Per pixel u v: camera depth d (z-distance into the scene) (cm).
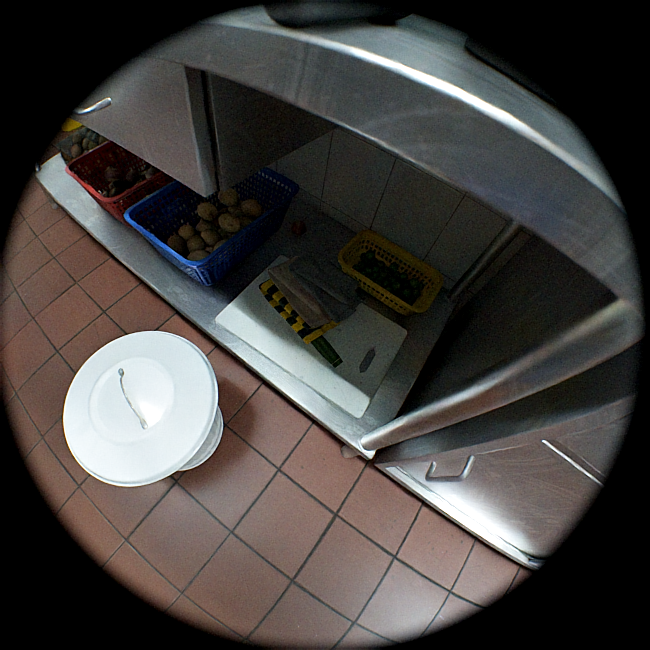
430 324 82.3
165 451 47.6
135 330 91.6
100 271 100.5
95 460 44.9
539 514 40.1
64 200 87.2
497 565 71.2
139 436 47.0
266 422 83.8
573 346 16.8
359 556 69.9
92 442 45.7
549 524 40.4
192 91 21.5
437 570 69.8
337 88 13.6
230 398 85.7
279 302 74.8
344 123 14.8
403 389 71.4
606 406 17.8
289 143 35.9
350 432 64.5
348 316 76.4
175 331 93.6
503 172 11.9
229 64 15.8
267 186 86.8
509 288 57.4
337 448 83.2
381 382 71.4
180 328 94.4
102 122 32.4
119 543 62.5
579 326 16.3
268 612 60.7
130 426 47.7
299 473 78.4
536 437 24.9
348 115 14.4
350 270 78.8
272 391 88.6
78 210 85.6
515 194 12.2
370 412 67.4
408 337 79.1
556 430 22.6
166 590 59.1
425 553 71.8
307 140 38.7
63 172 94.5
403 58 12.1
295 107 32.4
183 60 17.3
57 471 67.5
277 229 90.0
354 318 77.7
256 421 83.5
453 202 70.9
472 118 11.2
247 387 88.1
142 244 82.0
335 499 76.4
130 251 80.2
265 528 70.5
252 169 33.3
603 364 20.6
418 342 78.7
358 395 67.3
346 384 68.2
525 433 25.6
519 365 21.3
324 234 94.1
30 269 96.4
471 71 13.5
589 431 20.2
